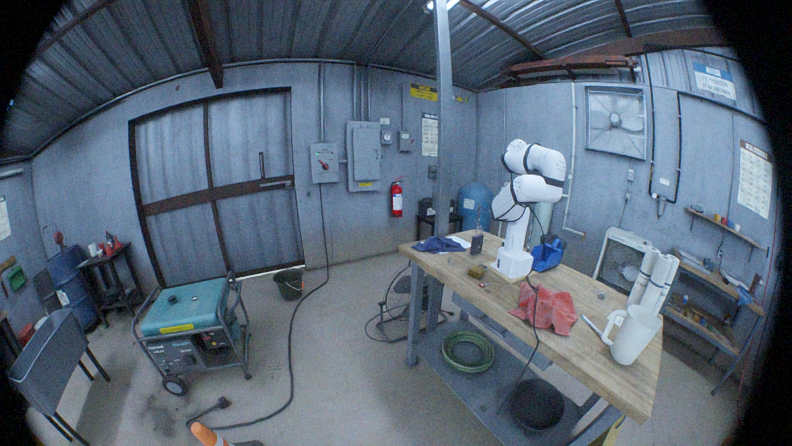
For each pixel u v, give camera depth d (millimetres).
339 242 2779
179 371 965
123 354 968
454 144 3082
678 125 622
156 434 562
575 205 2055
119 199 1286
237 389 1104
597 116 1509
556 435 608
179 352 896
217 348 1146
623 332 337
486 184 3301
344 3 1155
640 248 1106
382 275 2605
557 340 475
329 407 1097
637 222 1352
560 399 728
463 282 799
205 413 863
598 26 835
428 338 1372
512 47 1716
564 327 512
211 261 2239
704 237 578
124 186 1290
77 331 466
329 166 2308
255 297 2128
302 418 1005
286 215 2532
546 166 538
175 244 1952
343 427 979
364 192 2714
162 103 1264
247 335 1425
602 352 386
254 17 1031
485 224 3090
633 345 296
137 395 723
